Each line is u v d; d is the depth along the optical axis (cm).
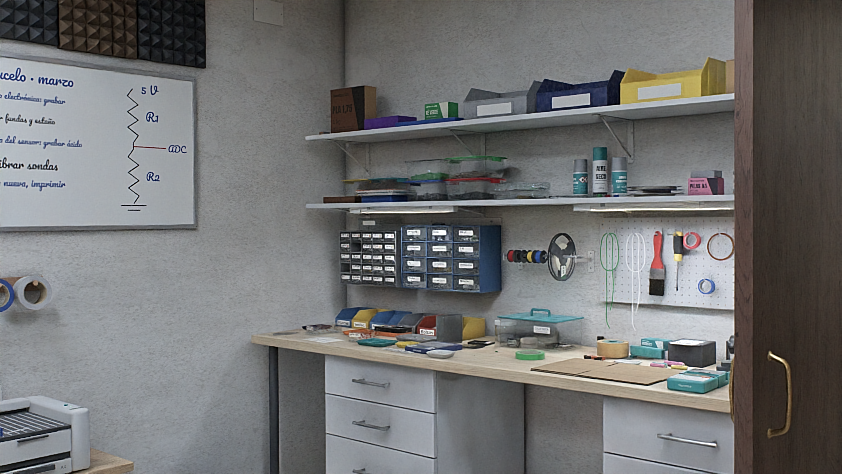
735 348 174.0
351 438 329.6
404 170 385.9
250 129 369.0
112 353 322.5
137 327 330.1
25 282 290.0
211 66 354.0
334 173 405.5
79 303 312.7
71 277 310.4
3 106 291.2
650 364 280.2
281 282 382.3
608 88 289.2
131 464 274.6
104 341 320.1
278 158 380.5
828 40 205.9
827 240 206.6
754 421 172.7
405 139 384.1
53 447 257.7
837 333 213.2
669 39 302.3
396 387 313.6
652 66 306.7
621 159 304.6
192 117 346.3
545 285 338.0
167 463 340.3
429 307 377.8
